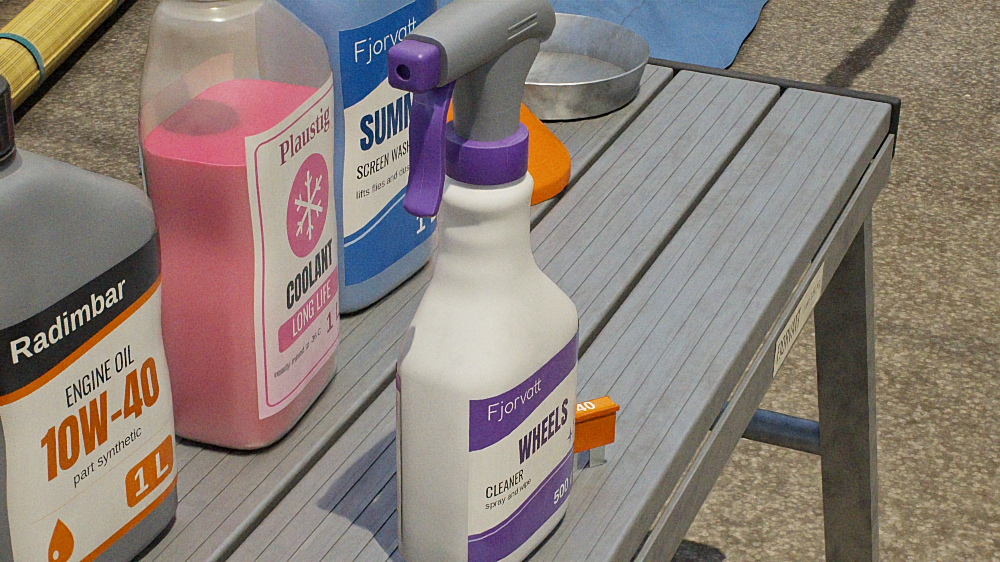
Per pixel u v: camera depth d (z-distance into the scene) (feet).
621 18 9.265
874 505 4.759
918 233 7.323
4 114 2.224
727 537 5.494
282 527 2.732
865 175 4.065
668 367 3.169
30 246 2.278
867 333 4.380
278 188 2.726
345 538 2.715
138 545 2.628
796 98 4.249
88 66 8.729
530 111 3.828
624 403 3.059
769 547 5.453
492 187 2.390
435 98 2.256
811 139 4.047
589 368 3.161
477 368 2.437
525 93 4.051
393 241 3.308
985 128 8.277
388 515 2.765
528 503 2.598
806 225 3.668
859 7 9.674
